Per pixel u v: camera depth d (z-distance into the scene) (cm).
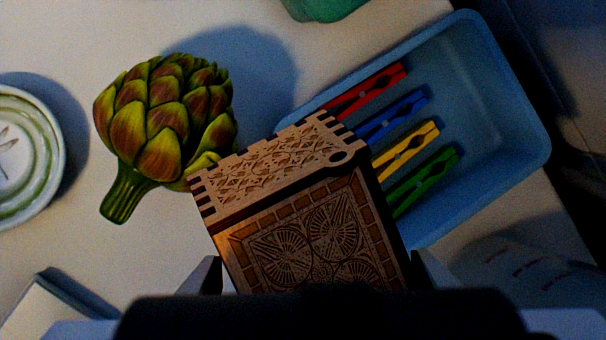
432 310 9.3
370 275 21.7
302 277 21.2
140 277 49.6
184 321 9.5
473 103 55.4
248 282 20.8
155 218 50.1
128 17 51.0
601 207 64.5
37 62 49.5
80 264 48.9
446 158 53.3
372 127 52.3
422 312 9.3
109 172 49.8
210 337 9.1
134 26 51.0
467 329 8.9
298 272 21.1
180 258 50.3
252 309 9.7
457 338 8.8
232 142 43.6
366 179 21.2
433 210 51.4
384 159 52.3
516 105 51.6
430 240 48.8
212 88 43.5
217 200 21.4
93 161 49.6
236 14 52.6
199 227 50.7
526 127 51.9
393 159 52.7
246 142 51.9
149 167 41.6
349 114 52.1
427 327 9.0
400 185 52.5
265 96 52.5
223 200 21.3
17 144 47.9
